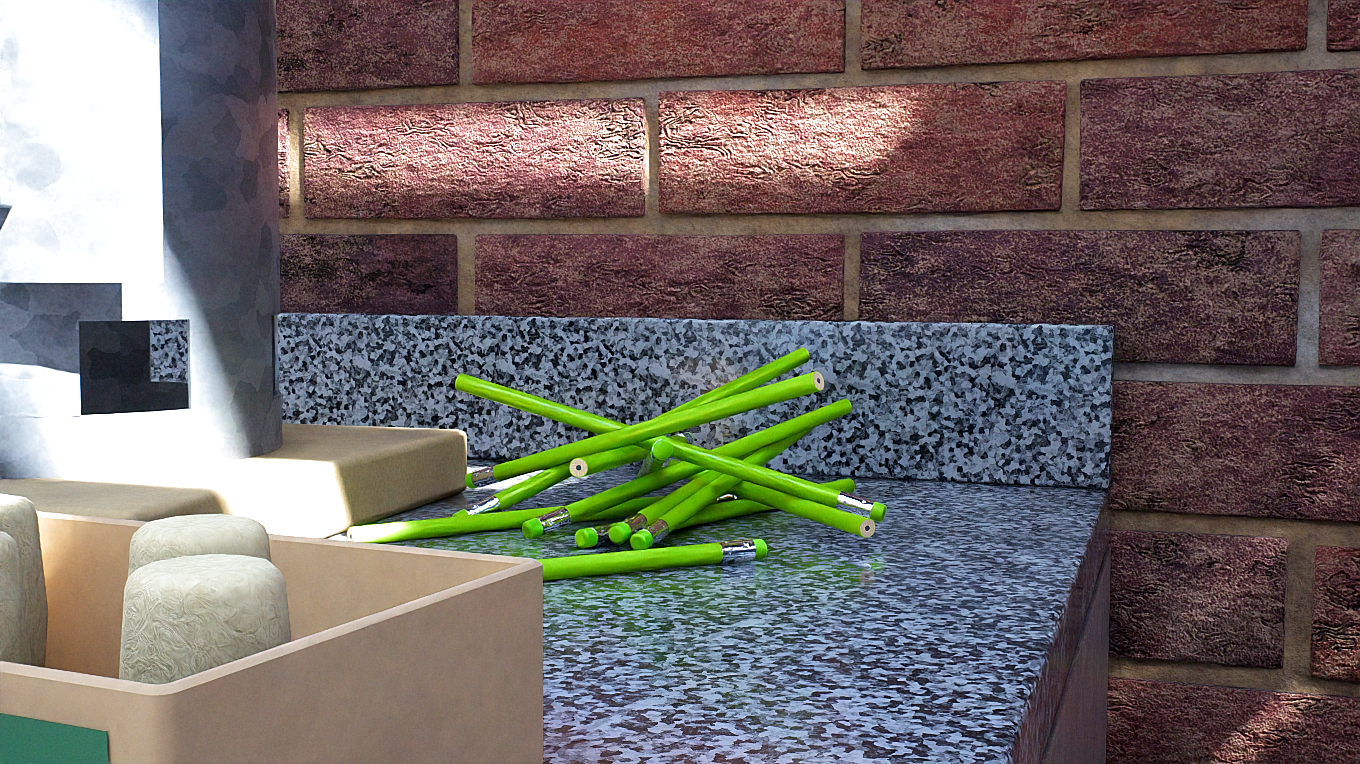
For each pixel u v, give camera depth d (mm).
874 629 444
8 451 538
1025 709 367
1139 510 754
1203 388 740
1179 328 741
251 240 600
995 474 751
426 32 862
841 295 795
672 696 373
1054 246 757
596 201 835
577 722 351
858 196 788
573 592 494
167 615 247
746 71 803
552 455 630
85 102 512
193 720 219
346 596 332
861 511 599
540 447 830
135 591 250
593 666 401
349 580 331
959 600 484
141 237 518
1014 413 746
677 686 382
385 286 882
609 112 829
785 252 803
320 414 874
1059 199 757
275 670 236
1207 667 750
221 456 586
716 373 795
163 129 558
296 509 564
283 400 881
